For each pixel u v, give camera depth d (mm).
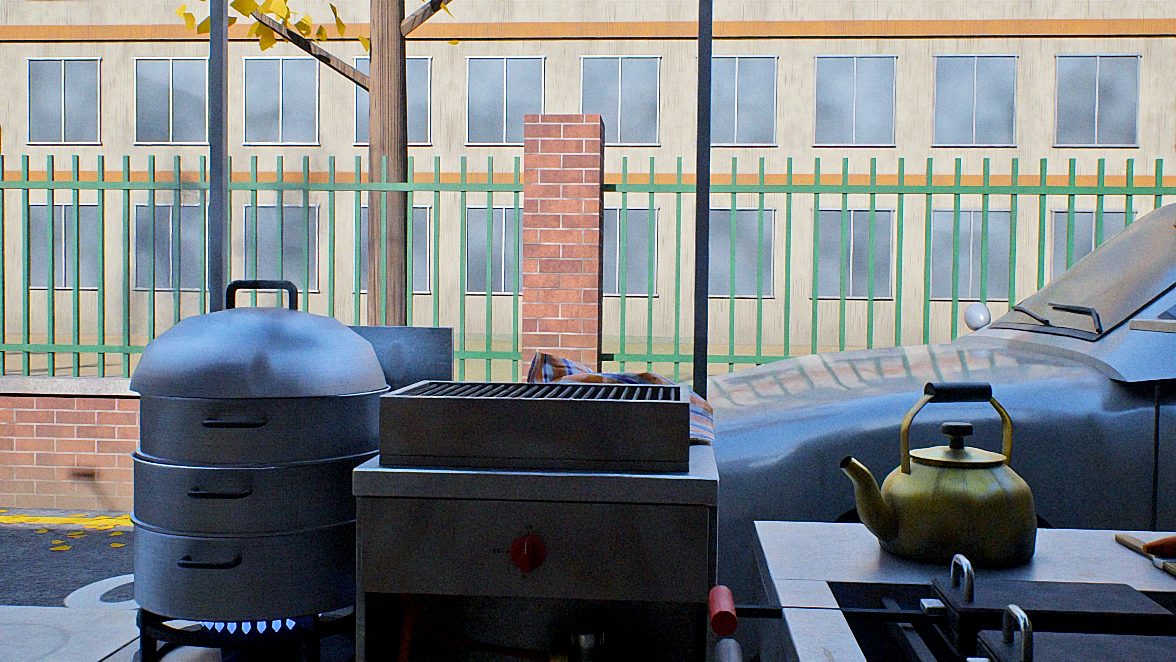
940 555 1113
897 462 2426
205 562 1468
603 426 1368
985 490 1113
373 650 1428
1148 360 2503
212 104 1997
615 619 1958
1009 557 1111
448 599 1899
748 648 2492
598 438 1369
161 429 1530
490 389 1583
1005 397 2458
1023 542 1119
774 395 2837
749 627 2493
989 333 3585
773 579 1057
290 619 1592
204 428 1500
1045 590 961
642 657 1956
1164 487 2398
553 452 1374
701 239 1939
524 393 1479
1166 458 2405
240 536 1494
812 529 1281
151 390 1521
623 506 1339
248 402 1497
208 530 1498
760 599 1200
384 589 1364
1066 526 2397
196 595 1503
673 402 1361
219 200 2001
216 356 1503
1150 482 2402
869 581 1053
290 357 1523
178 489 1507
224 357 1503
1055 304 3261
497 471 1352
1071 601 928
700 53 1929
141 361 1576
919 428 2428
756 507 2496
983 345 3515
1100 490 2400
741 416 2672
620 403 1366
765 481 2498
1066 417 2421
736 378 3538
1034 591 957
